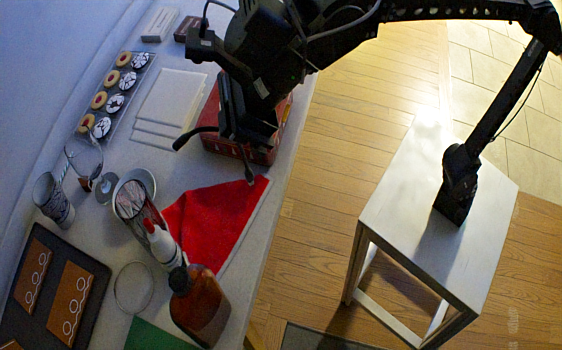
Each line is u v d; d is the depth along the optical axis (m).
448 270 0.802
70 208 0.755
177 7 1.084
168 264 0.635
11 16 0.597
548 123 1.724
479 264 0.798
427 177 0.926
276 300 1.427
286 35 0.384
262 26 0.368
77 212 0.780
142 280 0.692
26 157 0.761
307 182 1.665
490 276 0.778
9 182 0.705
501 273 1.364
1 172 0.670
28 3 0.644
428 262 0.818
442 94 1.859
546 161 1.603
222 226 0.731
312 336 1.348
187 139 0.514
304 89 0.891
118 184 0.776
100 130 0.861
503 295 1.316
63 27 0.803
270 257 1.514
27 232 0.764
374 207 0.900
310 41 0.379
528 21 0.413
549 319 1.213
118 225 0.755
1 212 0.683
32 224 0.774
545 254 1.364
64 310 0.651
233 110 0.456
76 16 0.844
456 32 2.114
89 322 0.647
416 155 0.961
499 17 0.423
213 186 0.767
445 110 1.805
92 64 0.940
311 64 0.431
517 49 2.039
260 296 1.439
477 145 0.680
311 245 1.524
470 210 0.868
